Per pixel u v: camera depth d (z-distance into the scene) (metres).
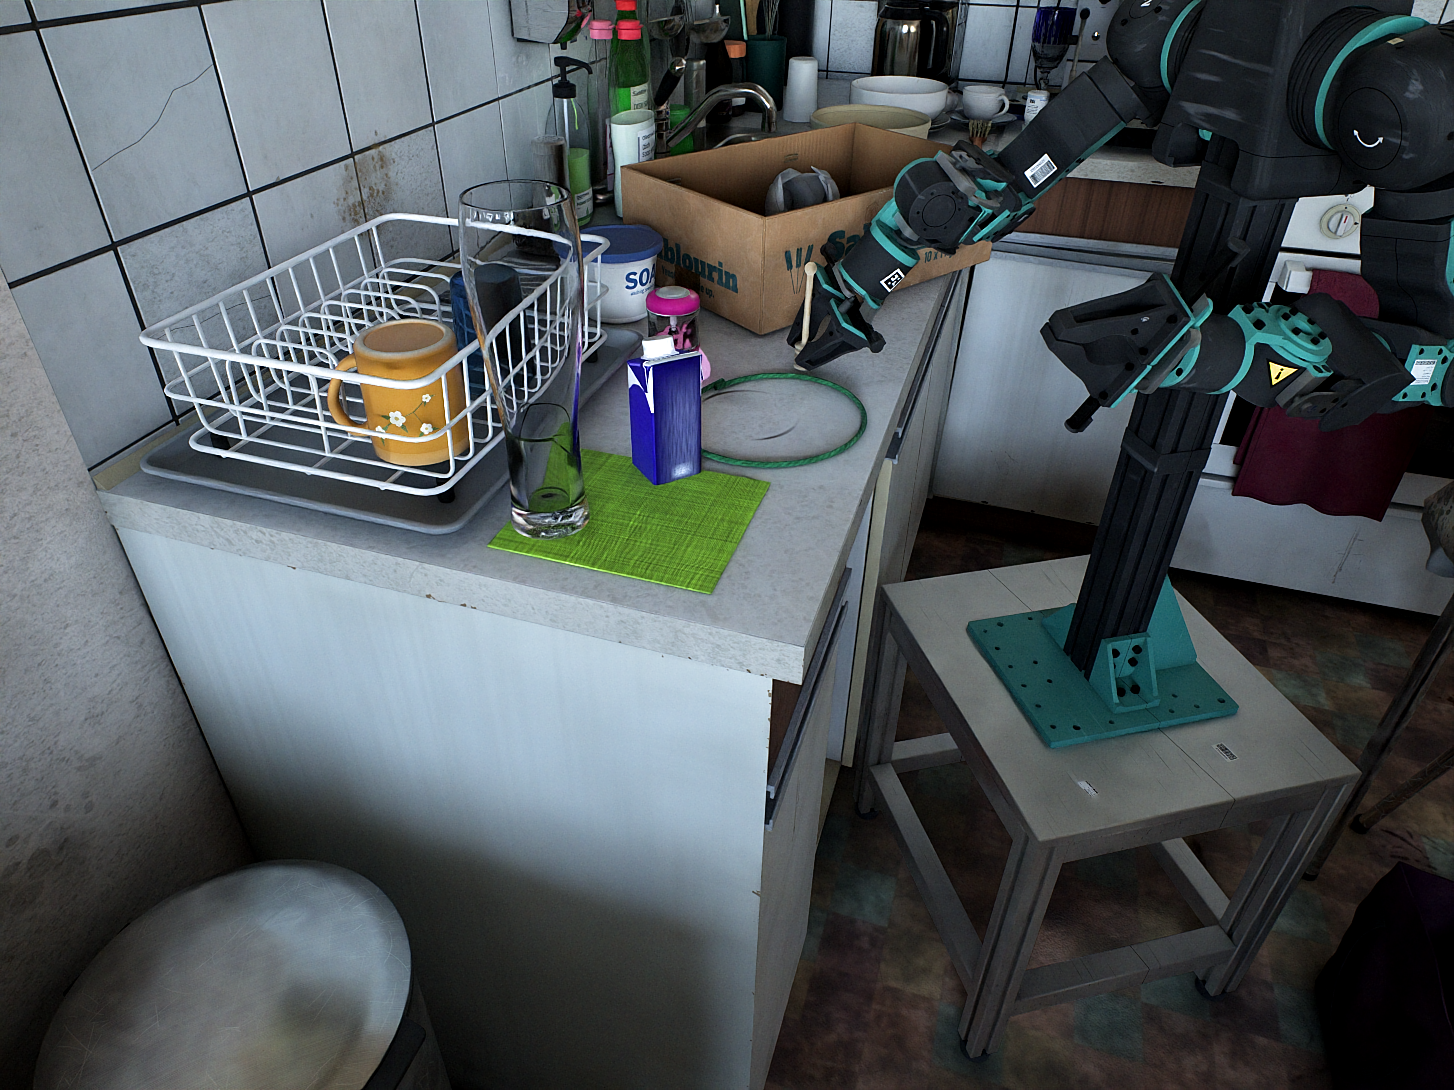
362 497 0.772
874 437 0.868
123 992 0.755
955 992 1.353
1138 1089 1.247
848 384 0.957
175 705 0.913
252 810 1.005
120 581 0.827
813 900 1.472
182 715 0.923
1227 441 1.907
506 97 1.267
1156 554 1.079
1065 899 1.476
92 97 0.722
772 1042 1.139
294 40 0.900
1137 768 1.080
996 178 0.910
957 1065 1.270
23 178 0.684
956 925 1.286
